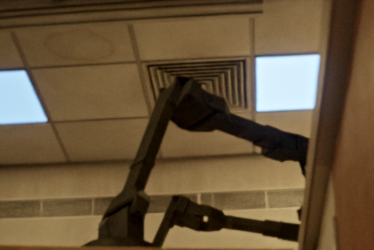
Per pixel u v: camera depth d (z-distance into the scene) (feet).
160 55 14.563
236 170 17.798
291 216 17.207
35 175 18.105
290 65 14.862
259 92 15.662
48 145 17.447
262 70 14.998
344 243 2.747
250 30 13.964
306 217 3.536
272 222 6.505
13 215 17.747
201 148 17.651
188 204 6.489
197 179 17.769
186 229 17.252
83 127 16.786
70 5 13.009
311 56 14.614
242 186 17.612
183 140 17.324
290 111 16.319
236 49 14.429
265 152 5.592
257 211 17.319
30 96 15.679
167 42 14.219
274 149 5.491
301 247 3.896
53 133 16.993
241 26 13.836
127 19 12.984
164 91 5.103
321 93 2.648
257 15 12.898
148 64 15.046
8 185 18.039
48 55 14.507
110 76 15.136
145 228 17.331
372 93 2.033
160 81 15.291
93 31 13.903
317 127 2.844
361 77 2.203
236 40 14.191
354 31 2.286
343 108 2.624
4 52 14.398
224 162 17.908
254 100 15.972
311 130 3.075
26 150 17.634
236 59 14.685
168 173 17.887
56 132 16.986
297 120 16.642
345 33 2.358
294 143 5.571
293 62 14.778
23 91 15.517
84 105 16.025
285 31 13.971
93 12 12.823
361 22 2.148
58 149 17.611
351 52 2.371
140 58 14.636
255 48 14.408
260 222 6.513
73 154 17.819
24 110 16.134
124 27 13.818
